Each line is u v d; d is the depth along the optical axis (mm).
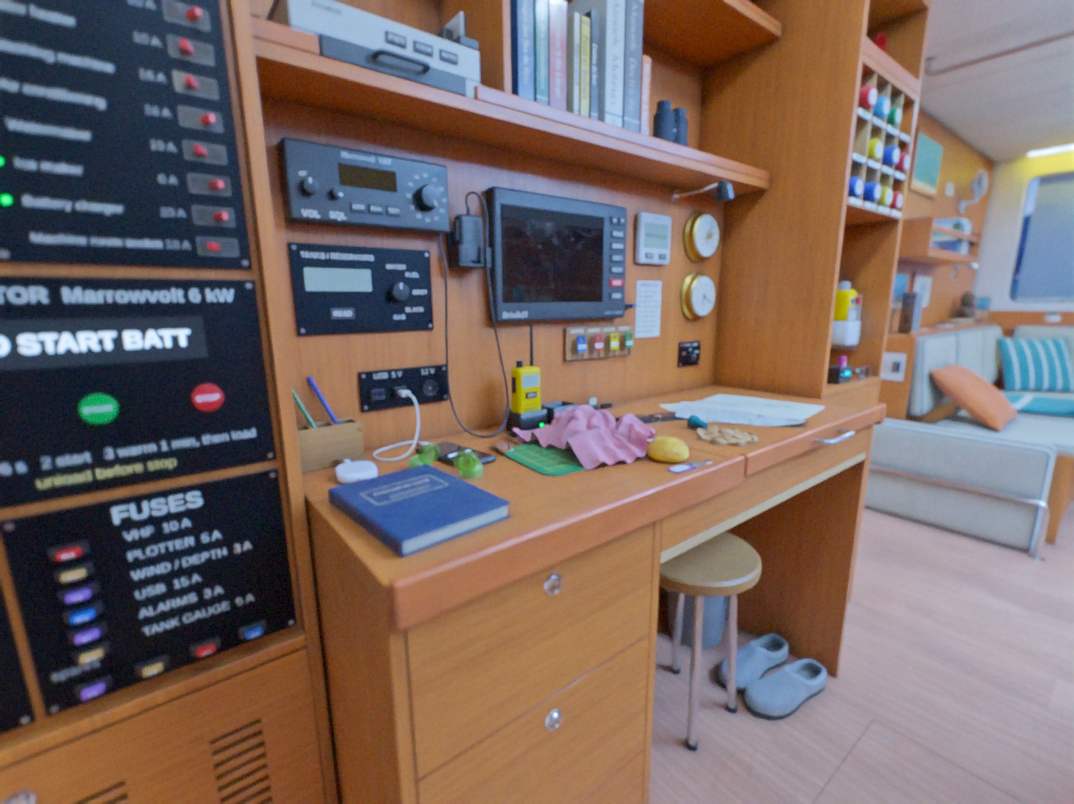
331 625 697
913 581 1918
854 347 1670
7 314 504
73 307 533
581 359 1206
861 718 1293
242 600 683
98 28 512
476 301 1033
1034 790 1100
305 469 815
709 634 1546
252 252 631
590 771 752
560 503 681
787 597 1509
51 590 558
